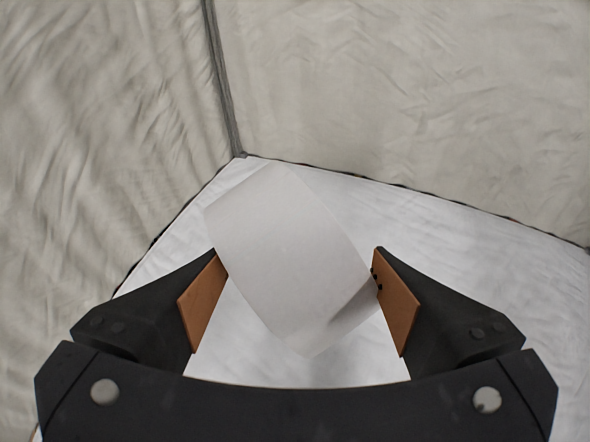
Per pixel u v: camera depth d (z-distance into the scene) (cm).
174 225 55.8
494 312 5.3
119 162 39.2
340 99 50.0
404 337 7.2
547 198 37.6
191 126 54.0
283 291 9.5
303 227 9.9
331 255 9.7
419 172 53.7
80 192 32.5
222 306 41.0
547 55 19.4
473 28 25.8
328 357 33.7
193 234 53.3
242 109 63.0
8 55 11.2
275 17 40.3
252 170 68.2
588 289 27.8
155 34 34.5
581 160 26.0
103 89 30.3
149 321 5.6
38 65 16.9
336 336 11.2
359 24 36.1
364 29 36.4
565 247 38.1
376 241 48.1
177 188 56.6
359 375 31.1
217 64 51.6
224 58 52.5
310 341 10.3
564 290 30.8
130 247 45.9
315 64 45.7
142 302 6.3
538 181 37.3
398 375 30.1
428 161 50.6
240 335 37.2
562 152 28.9
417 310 6.7
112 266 42.0
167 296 6.9
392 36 34.7
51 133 24.0
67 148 27.5
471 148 42.8
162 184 51.1
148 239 51.1
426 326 6.0
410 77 39.4
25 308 22.4
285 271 9.6
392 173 57.4
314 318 9.9
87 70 25.9
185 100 49.3
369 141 54.7
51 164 25.7
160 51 37.6
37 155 22.6
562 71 19.1
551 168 33.0
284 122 60.1
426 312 6.2
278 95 55.0
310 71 47.5
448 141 45.0
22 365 19.5
